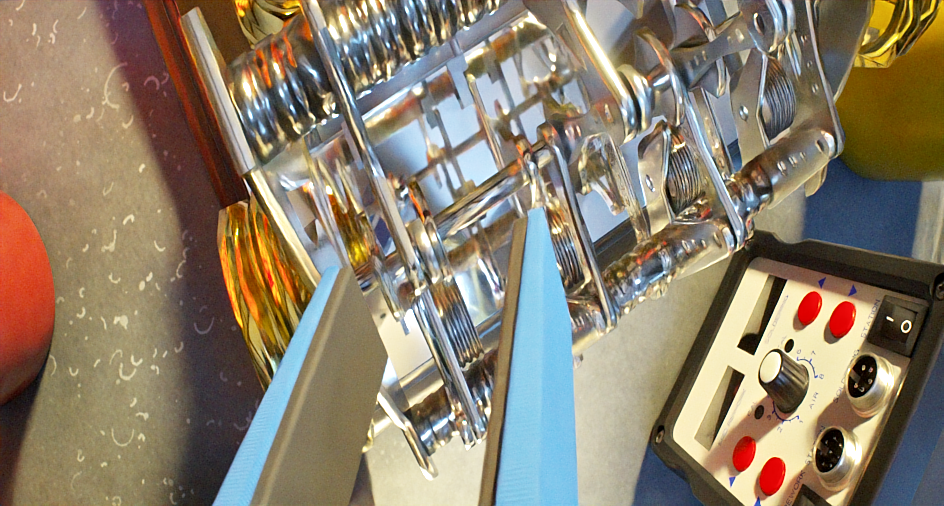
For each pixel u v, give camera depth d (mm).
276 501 56
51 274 254
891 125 261
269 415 61
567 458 57
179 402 270
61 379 260
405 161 244
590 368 298
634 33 136
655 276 170
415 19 90
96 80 253
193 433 272
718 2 264
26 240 240
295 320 107
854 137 288
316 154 190
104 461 266
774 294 267
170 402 269
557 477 51
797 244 259
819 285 241
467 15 94
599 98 92
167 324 266
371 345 78
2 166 249
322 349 68
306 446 62
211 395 272
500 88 247
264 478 56
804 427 217
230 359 272
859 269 219
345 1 90
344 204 239
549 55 249
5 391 227
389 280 124
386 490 287
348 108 88
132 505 270
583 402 299
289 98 88
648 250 171
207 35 86
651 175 166
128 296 262
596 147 255
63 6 248
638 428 304
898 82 250
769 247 278
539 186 131
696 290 303
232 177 238
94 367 262
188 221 264
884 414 186
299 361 66
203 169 264
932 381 172
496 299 254
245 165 88
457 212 132
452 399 146
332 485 65
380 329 248
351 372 73
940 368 173
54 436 262
